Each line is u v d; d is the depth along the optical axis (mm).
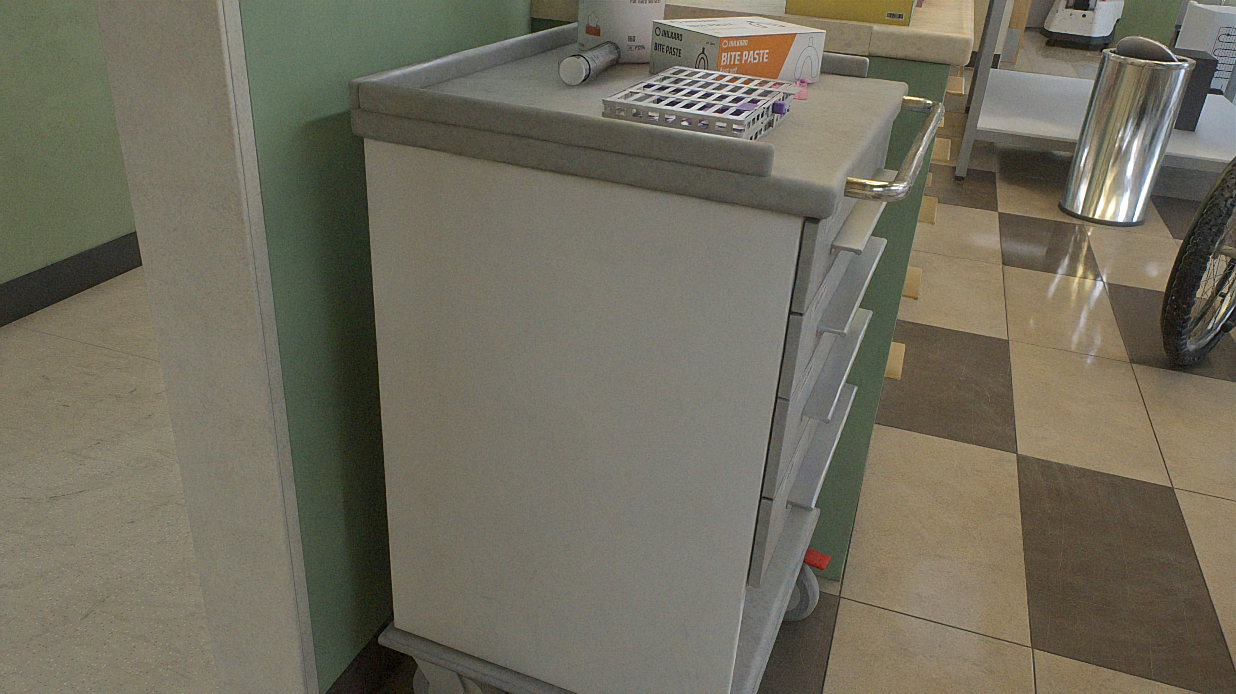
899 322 2585
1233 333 2661
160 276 924
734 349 838
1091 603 1588
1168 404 2250
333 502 1105
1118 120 3355
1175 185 4079
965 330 2563
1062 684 1418
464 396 980
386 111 863
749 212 781
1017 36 6738
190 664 1347
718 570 946
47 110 2239
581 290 874
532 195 852
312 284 978
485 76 1038
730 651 984
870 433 1463
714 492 909
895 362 1646
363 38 977
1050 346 2505
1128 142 3364
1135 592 1621
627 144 787
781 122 926
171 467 1771
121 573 1506
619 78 1076
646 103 817
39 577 1486
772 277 797
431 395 996
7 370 2053
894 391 2223
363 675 1268
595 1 1135
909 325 2571
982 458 1980
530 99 948
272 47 848
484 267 904
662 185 790
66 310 2332
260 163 863
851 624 1506
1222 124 4162
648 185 796
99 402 1960
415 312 959
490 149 838
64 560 1525
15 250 2232
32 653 1347
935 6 1478
